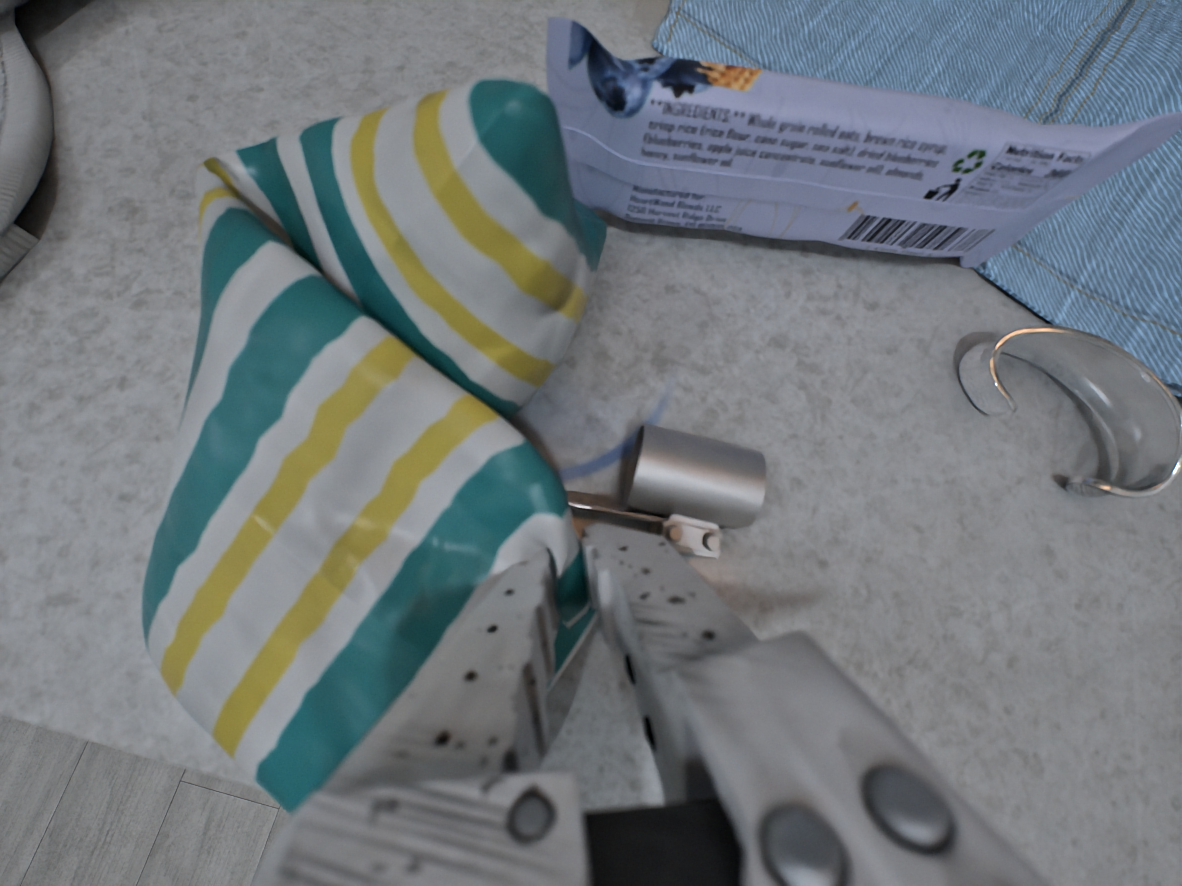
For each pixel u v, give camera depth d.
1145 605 0.143
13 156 0.140
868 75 0.187
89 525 0.126
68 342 0.138
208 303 0.098
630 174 0.132
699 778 0.055
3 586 0.120
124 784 0.843
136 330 0.141
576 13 0.188
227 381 0.096
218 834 0.835
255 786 0.114
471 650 0.072
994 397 0.148
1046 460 0.153
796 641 0.054
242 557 0.095
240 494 0.095
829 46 0.190
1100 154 0.118
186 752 0.114
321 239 0.107
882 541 0.142
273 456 0.094
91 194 0.151
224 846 0.831
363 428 0.092
